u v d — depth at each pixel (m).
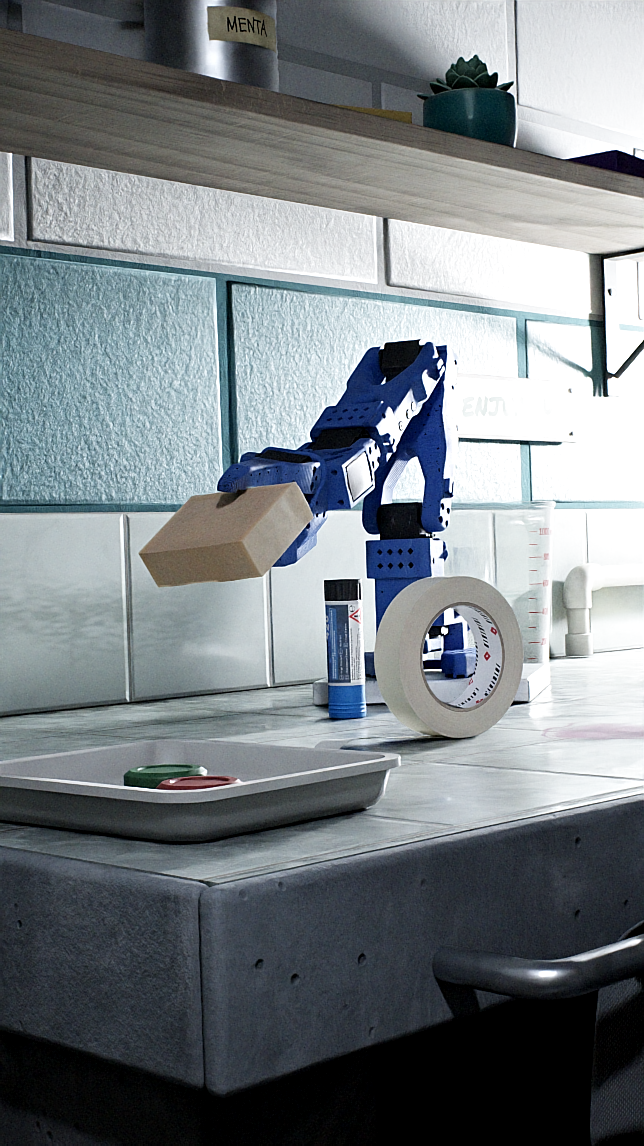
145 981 0.580
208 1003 0.556
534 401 1.684
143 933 0.580
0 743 1.048
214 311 1.398
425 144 1.297
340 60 1.512
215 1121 0.605
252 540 0.952
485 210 1.520
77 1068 0.646
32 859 0.630
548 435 1.699
